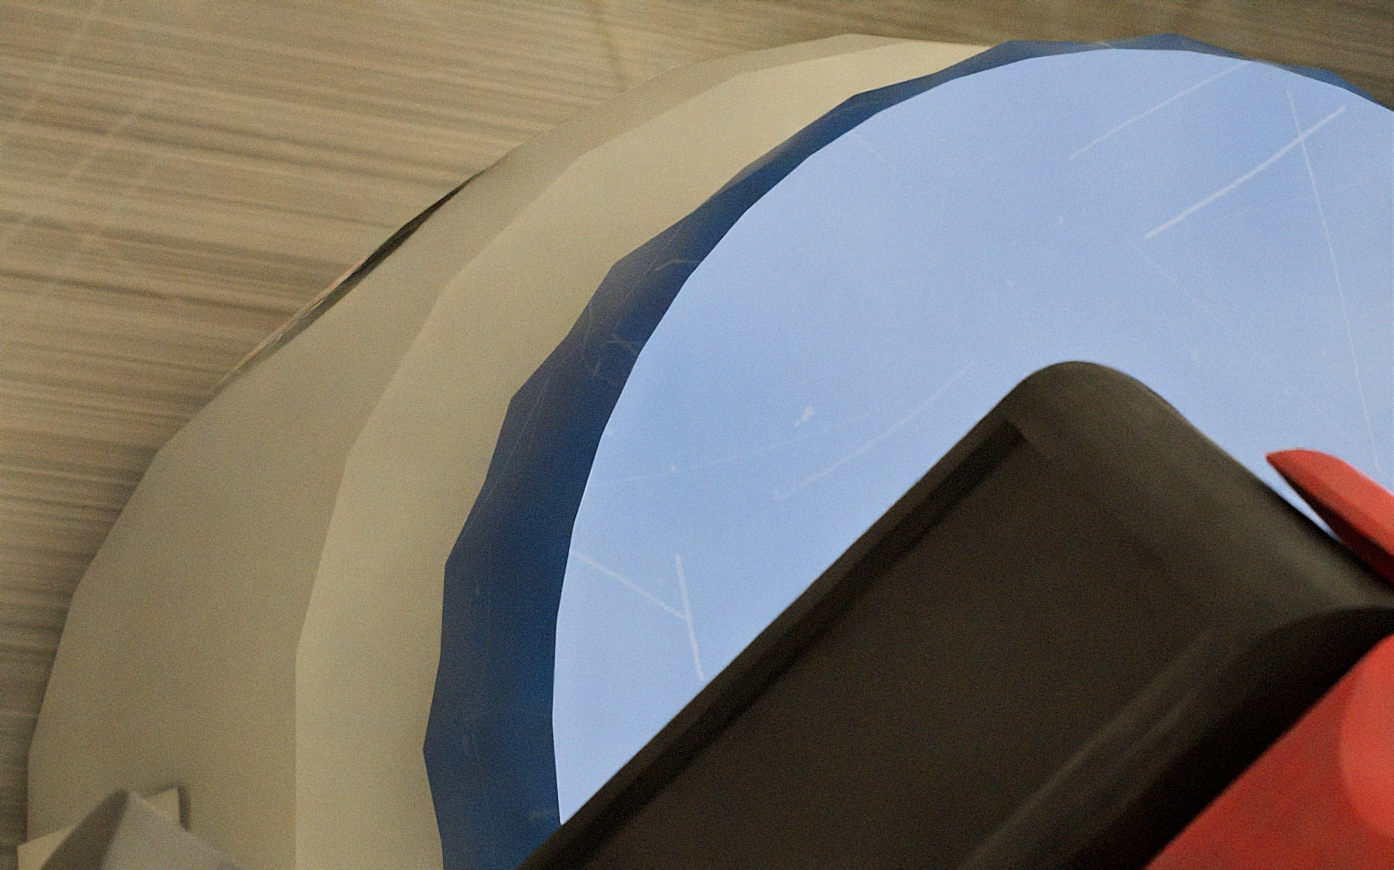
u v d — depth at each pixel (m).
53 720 0.255
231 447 0.229
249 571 0.206
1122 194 0.197
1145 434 0.073
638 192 0.210
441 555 0.200
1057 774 0.061
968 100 0.194
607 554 0.181
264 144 0.284
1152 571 0.067
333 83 0.287
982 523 0.077
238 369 0.280
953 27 0.309
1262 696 0.059
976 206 0.193
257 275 0.282
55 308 0.275
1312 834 0.054
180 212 0.280
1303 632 0.059
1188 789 0.059
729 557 0.184
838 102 0.217
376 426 0.203
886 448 0.188
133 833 0.066
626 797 0.080
